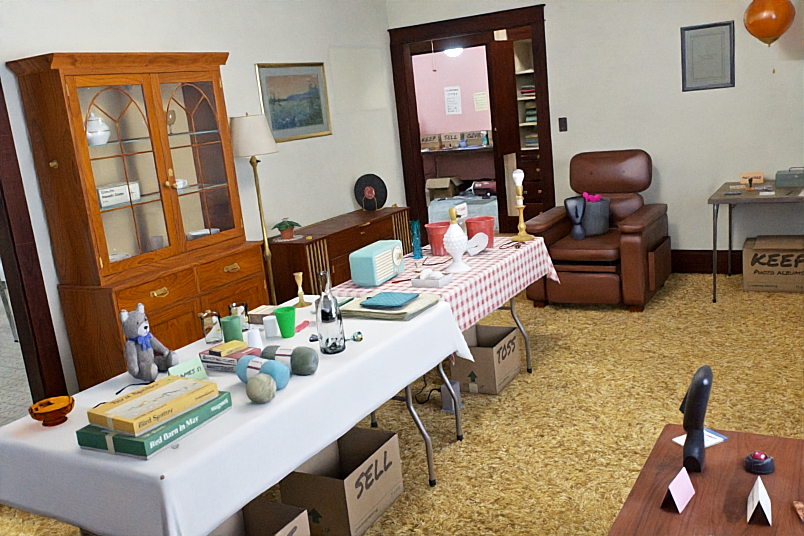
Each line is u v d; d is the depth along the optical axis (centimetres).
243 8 514.8
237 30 510.3
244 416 211.4
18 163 377.1
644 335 464.3
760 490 194.3
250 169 524.1
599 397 381.3
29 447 206.7
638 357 429.5
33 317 385.7
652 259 502.9
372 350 257.3
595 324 495.8
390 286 341.8
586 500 288.8
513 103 789.6
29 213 382.7
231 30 505.4
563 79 606.8
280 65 547.0
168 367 255.2
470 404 389.9
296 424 222.1
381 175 668.6
